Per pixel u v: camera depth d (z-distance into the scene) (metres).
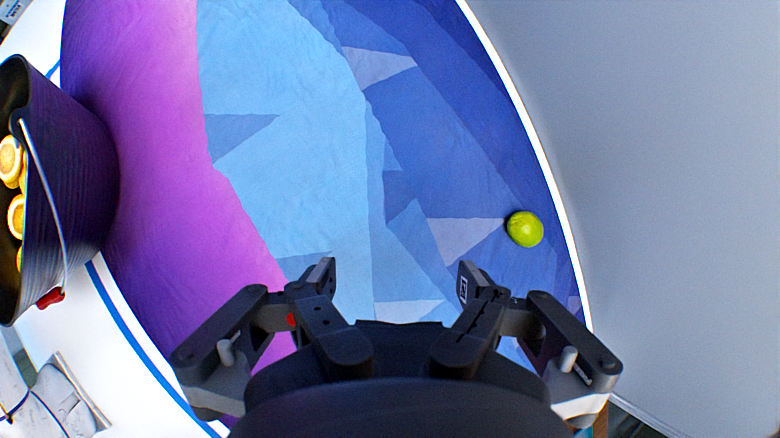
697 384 0.244
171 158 0.327
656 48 0.184
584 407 0.061
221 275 0.359
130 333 0.322
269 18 0.341
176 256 0.340
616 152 0.324
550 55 0.339
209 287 0.355
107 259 0.306
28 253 0.107
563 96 0.363
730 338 0.175
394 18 0.386
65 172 0.165
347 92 0.380
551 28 0.306
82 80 0.257
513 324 0.110
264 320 0.109
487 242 0.453
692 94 0.169
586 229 0.458
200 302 0.353
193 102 0.328
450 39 0.410
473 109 0.429
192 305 0.350
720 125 0.147
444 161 0.424
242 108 0.348
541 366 0.091
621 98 0.272
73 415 0.209
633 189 0.322
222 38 0.327
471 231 0.444
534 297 0.108
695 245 0.239
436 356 0.064
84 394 0.274
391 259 0.416
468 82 0.423
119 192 0.307
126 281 0.318
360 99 0.384
